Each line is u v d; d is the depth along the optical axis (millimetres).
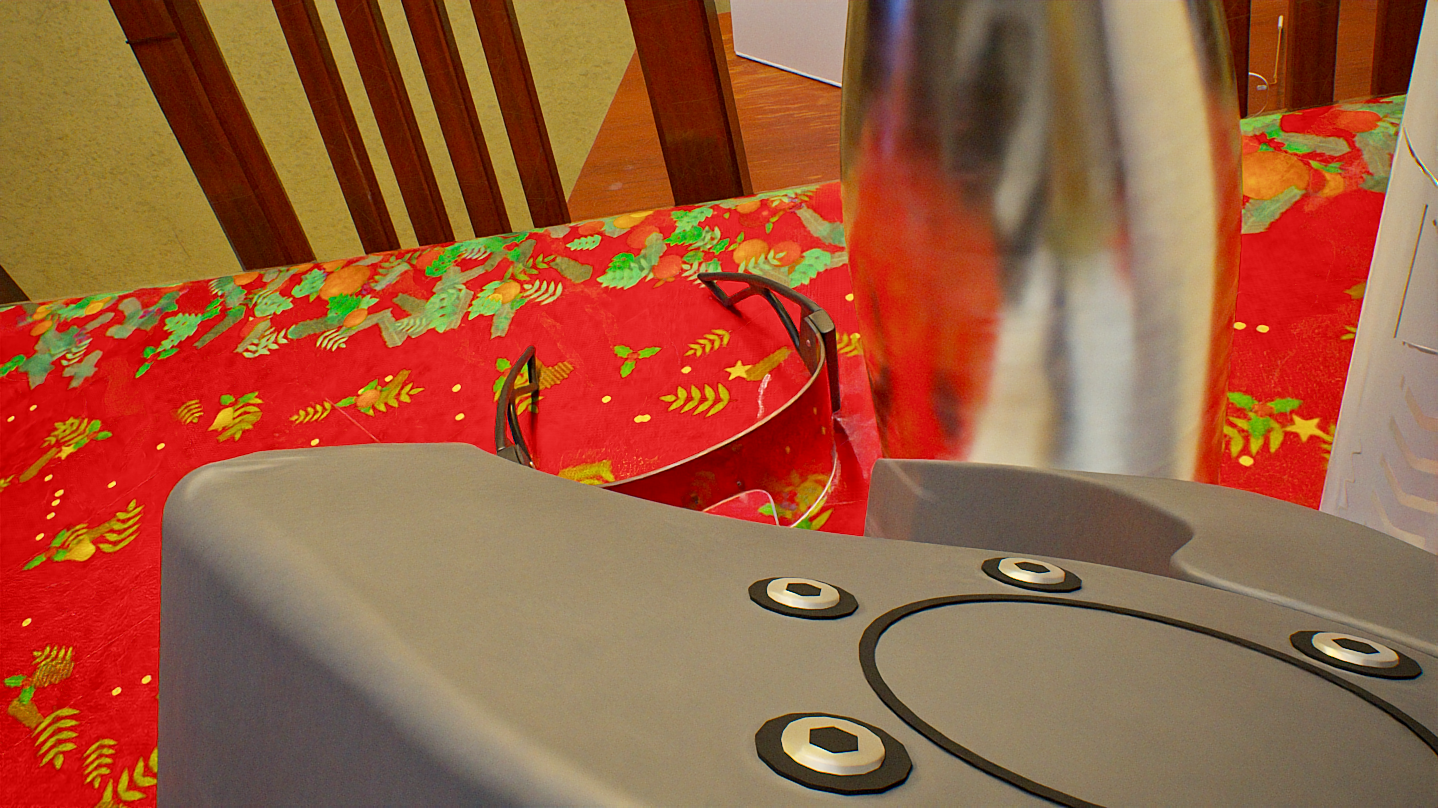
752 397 383
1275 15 906
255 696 52
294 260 637
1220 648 52
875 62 165
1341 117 404
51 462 472
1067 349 173
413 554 55
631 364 415
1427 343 138
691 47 490
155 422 473
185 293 557
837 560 60
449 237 588
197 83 573
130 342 535
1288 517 82
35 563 422
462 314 473
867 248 186
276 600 51
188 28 563
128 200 1633
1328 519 83
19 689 372
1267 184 390
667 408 391
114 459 462
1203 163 161
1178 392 183
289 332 501
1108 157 155
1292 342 336
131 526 424
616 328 435
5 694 372
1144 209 160
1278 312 347
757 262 441
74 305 580
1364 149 389
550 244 495
